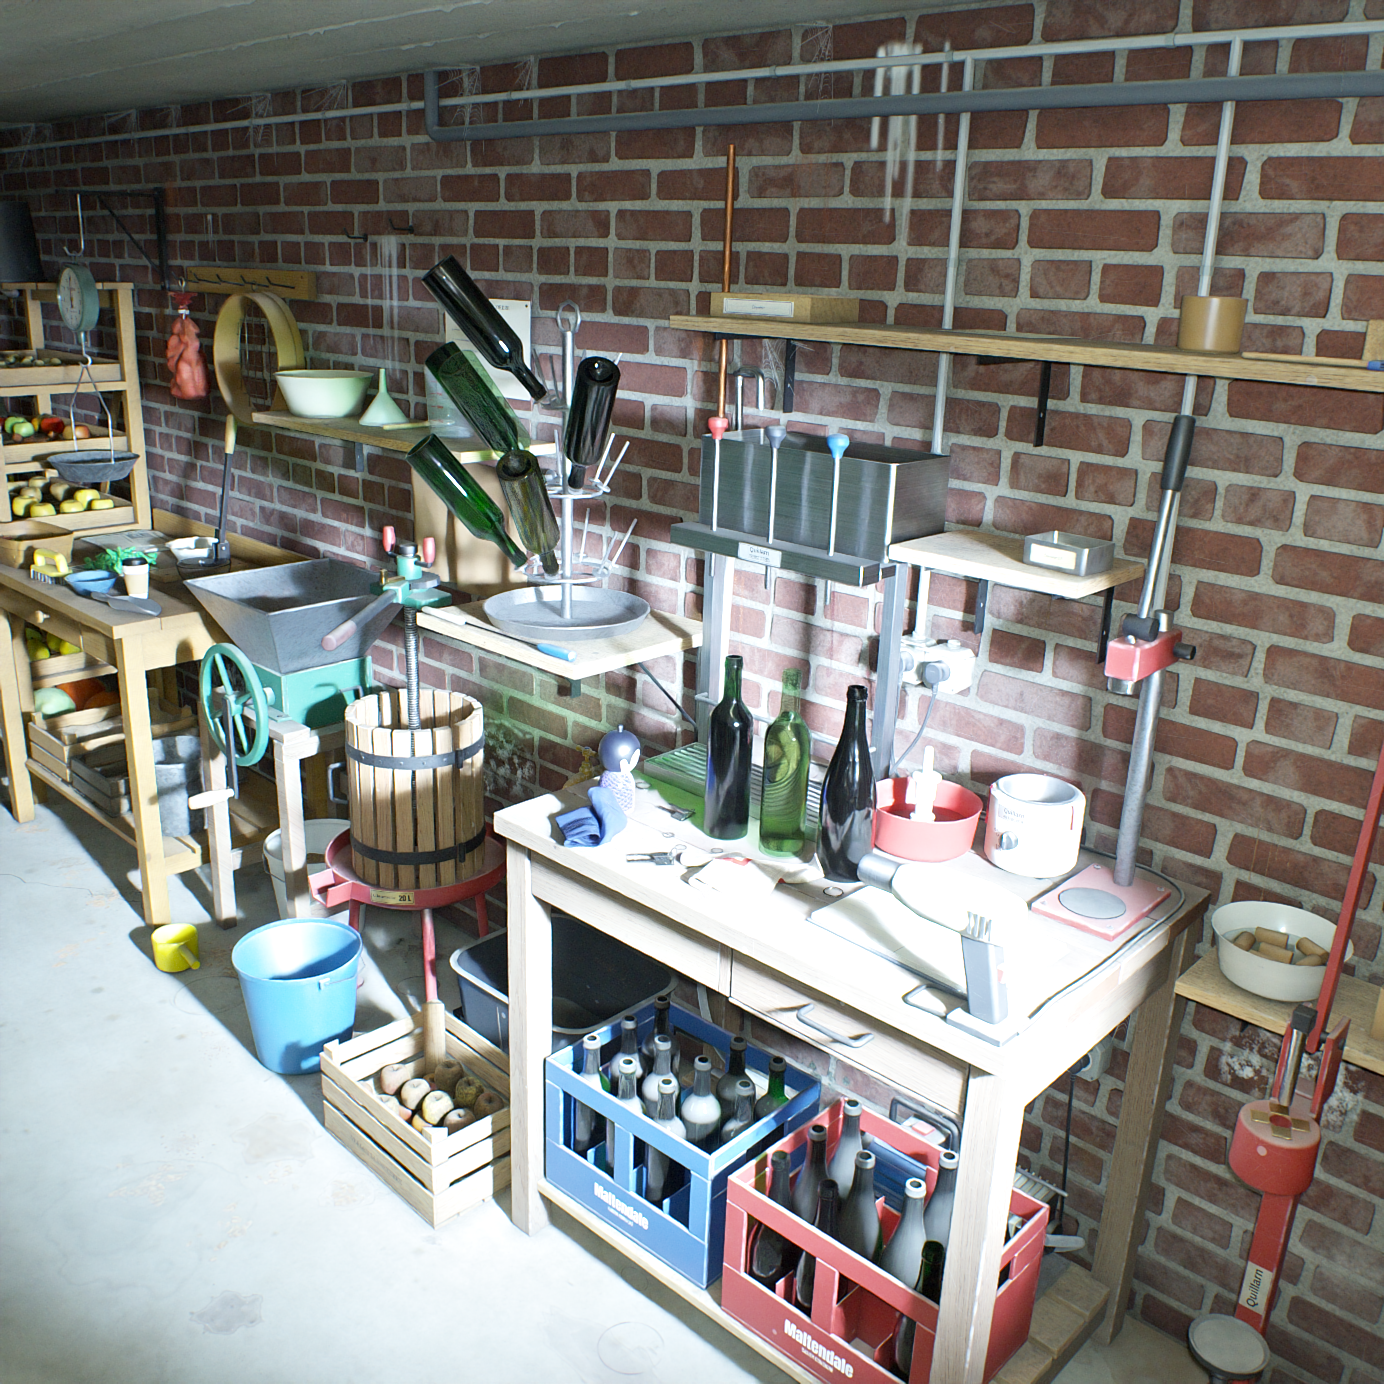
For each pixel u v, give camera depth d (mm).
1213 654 1914
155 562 3741
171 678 4300
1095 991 1699
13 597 3682
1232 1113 2042
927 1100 1675
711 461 2239
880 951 1752
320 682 3172
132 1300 2215
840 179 2187
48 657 4179
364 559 3448
